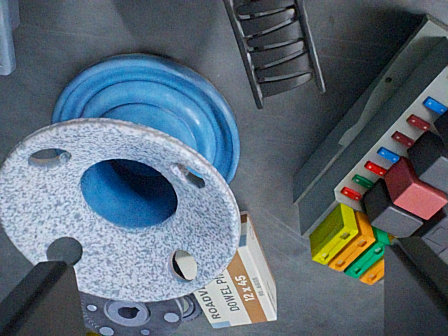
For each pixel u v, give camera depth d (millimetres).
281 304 387
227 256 237
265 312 338
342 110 275
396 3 237
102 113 267
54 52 263
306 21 186
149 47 258
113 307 361
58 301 96
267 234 339
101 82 265
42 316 88
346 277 363
